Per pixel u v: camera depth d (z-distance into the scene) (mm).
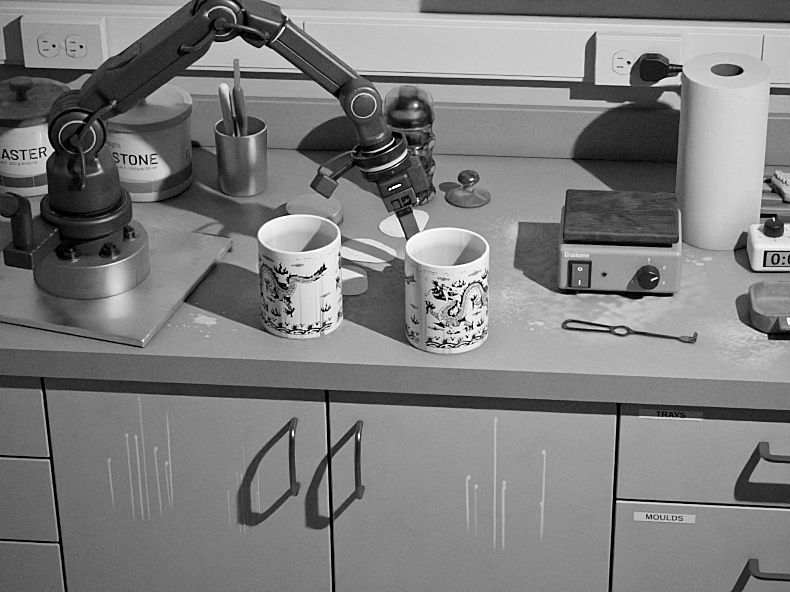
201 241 2813
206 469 2683
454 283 2532
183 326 2648
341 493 2679
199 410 2639
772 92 2972
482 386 2564
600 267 2673
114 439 2674
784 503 2618
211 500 2706
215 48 2993
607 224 2671
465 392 2571
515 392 2564
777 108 2983
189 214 2904
